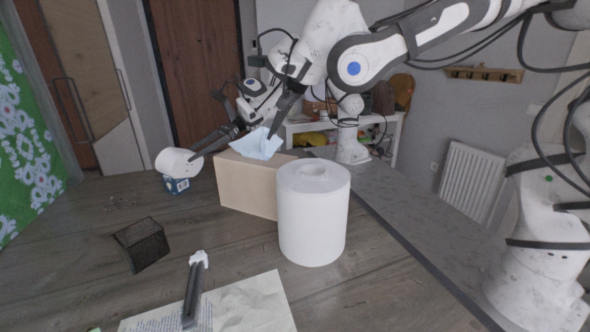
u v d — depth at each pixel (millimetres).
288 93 507
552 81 1304
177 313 429
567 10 369
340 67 383
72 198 774
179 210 717
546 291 465
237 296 460
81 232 625
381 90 1989
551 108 1313
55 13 1142
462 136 1825
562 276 445
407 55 368
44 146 757
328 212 475
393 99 2015
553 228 448
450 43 1811
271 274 507
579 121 392
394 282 491
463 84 1762
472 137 1754
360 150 1272
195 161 678
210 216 691
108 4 1685
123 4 2028
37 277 497
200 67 2899
